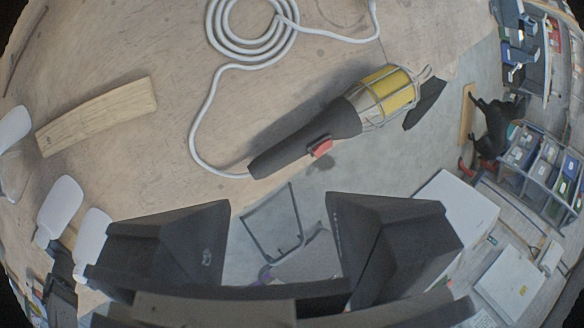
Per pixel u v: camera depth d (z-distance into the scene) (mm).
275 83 294
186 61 239
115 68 204
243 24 243
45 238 131
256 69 277
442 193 1930
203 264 88
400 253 54
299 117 330
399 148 1755
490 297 1267
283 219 1639
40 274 234
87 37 166
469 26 365
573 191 1157
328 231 1210
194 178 312
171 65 234
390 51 331
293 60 288
